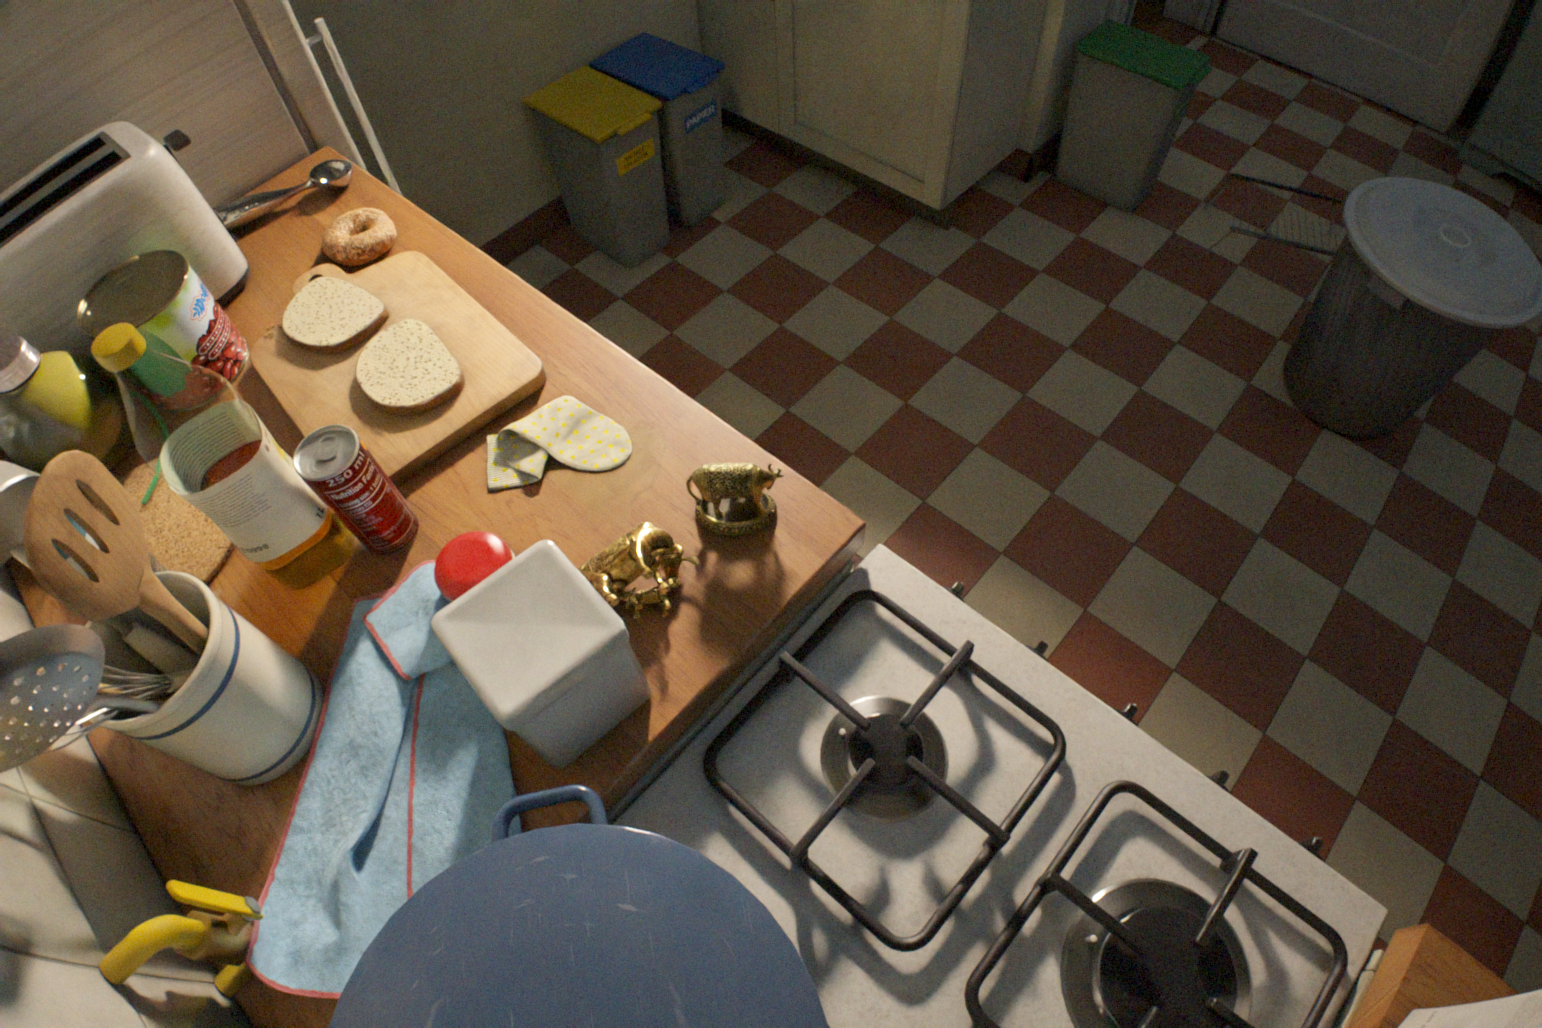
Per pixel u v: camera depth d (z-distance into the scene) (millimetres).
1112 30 2028
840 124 2172
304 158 1041
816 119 2220
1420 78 2409
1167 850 580
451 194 1991
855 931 563
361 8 1553
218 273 850
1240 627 1568
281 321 833
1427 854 1309
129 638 513
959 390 1925
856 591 707
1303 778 1402
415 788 576
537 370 773
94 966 399
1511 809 1333
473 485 725
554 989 368
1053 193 2314
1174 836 585
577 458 733
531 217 2216
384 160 1172
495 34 1820
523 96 1981
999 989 537
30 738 342
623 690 565
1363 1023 481
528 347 815
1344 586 1604
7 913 359
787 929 566
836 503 698
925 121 1970
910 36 1827
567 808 569
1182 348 1971
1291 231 2203
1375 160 2392
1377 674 1497
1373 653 1521
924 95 1918
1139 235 2204
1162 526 1701
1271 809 1377
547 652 500
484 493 720
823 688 618
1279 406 1862
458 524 703
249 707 524
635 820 611
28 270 686
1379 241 1456
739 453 732
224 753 526
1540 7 1852
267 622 659
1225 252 2158
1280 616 1576
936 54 1814
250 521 590
